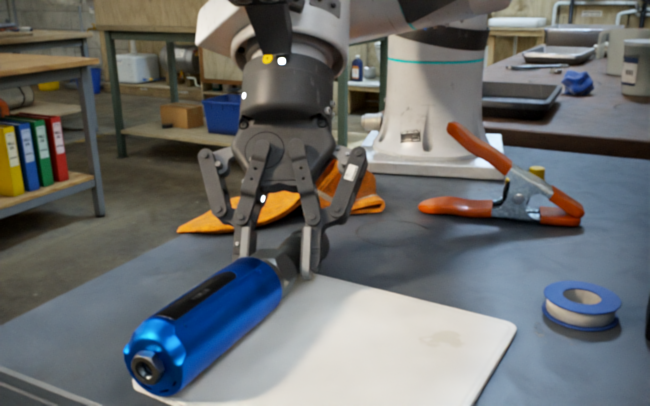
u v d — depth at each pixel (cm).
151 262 55.3
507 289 49.7
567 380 38.1
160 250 57.9
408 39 78.5
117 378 38.8
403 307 46.3
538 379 38.3
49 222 320.1
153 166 420.2
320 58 51.4
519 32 503.4
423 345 41.3
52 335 43.7
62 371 39.6
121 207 341.2
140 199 354.0
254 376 38.2
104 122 562.7
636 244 58.1
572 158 87.4
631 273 52.2
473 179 78.3
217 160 51.0
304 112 48.8
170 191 367.5
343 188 48.0
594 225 62.8
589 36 202.2
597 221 63.9
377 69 609.7
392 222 64.2
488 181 77.4
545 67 168.5
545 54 175.8
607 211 66.7
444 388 36.9
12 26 552.0
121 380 38.6
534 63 179.1
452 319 44.5
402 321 44.3
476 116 82.2
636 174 79.7
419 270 53.2
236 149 50.4
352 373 38.4
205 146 472.6
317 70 49.8
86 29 781.2
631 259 54.9
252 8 44.4
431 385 37.2
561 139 93.7
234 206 66.3
